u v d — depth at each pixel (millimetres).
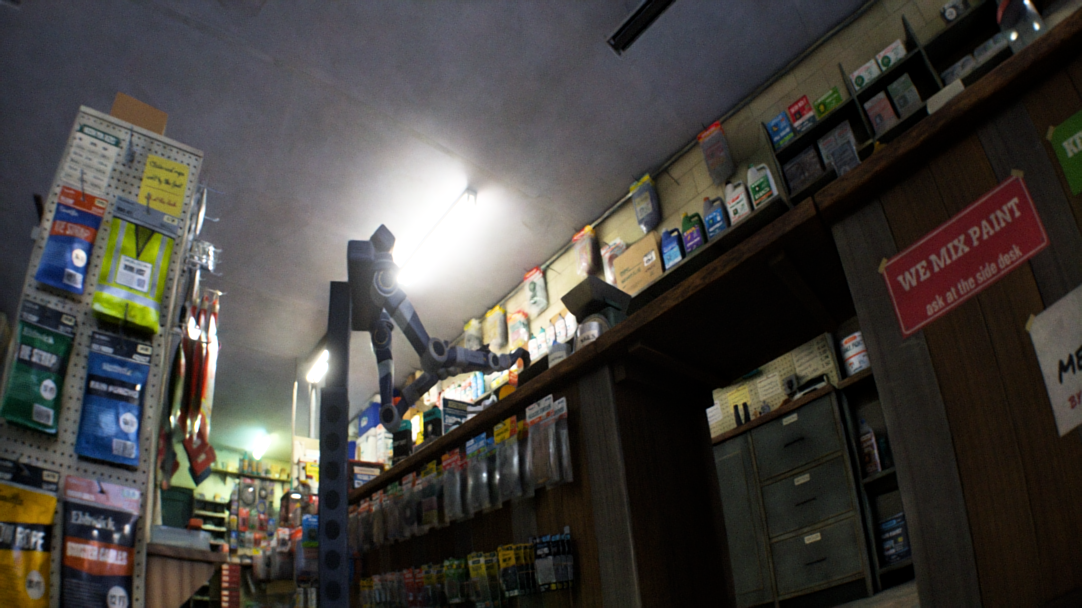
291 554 3687
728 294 1305
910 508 823
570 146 3614
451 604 1949
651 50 2974
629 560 1366
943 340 818
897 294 912
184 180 1360
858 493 2206
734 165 3383
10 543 676
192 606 7009
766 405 2642
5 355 3828
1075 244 591
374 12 2501
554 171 3815
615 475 1459
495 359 2065
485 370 2071
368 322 2204
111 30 2027
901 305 902
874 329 947
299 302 4751
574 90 3188
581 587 1484
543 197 4051
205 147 2947
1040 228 657
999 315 723
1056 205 628
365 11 2483
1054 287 626
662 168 3865
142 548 999
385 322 2217
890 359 909
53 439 883
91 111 1135
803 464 2369
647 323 1383
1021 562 612
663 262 3458
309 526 2999
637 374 1582
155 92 2470
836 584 2105
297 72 2691
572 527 1557
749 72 3158
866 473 2181
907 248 903
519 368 4622
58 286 943
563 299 2060
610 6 2691
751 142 3292
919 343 861
